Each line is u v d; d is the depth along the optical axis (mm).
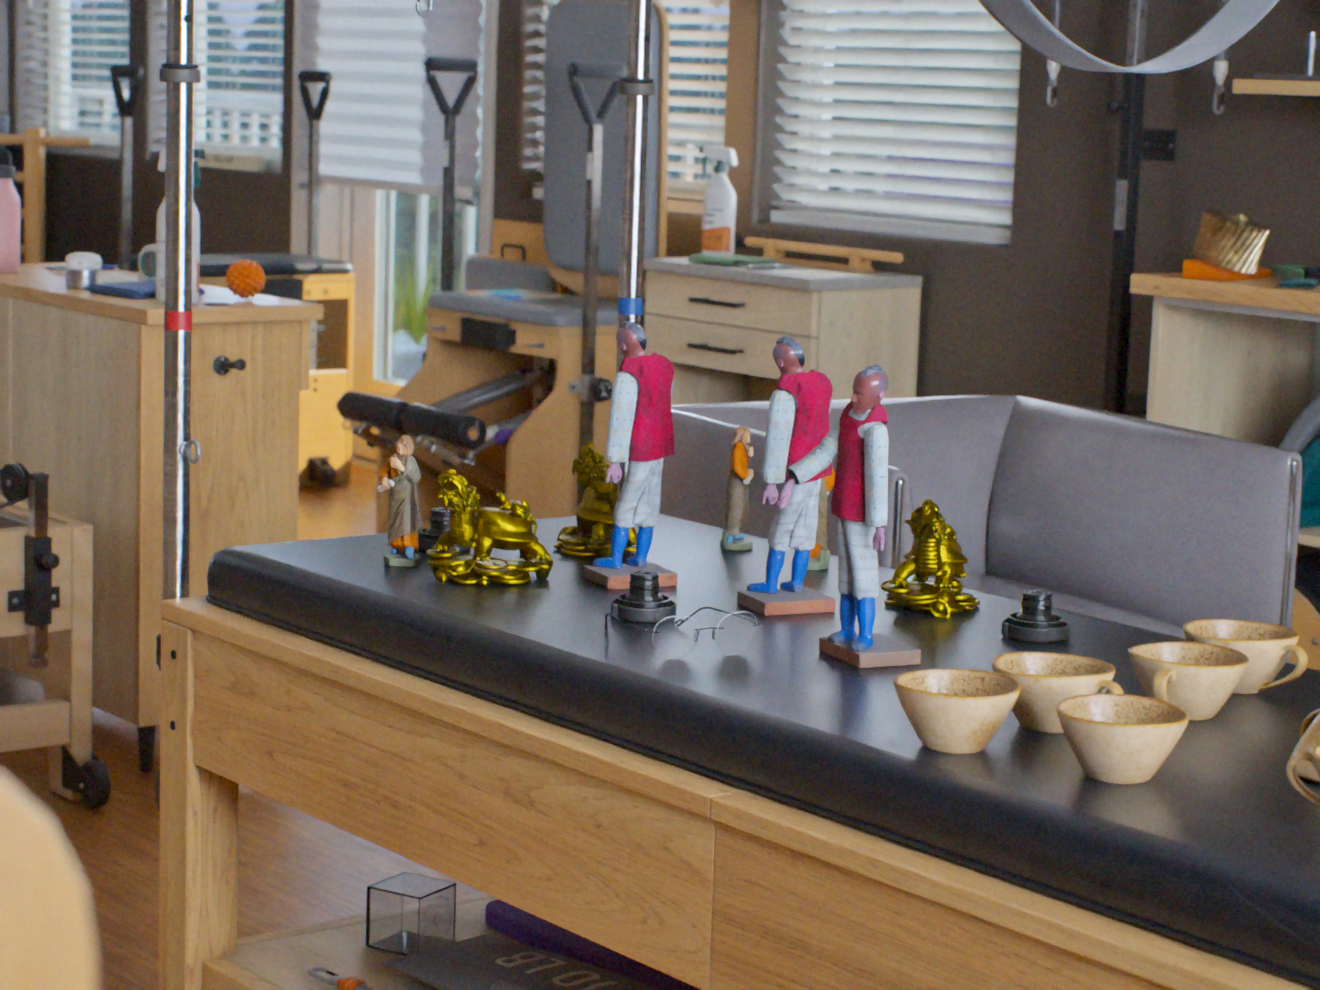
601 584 3075
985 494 4261
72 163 9537
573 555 3252
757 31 6649
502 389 6925
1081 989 2125
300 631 3074
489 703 2785
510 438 6465
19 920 667
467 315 6795
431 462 6998
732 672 2662
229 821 3272
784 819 2391
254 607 3158
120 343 4640
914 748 2386
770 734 2455
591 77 6422
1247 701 2614
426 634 2879
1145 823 2169
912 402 4313
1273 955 2015
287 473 4787
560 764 2638
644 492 3095
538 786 2679
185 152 3204
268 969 3248
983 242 6169
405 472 3137
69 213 9580
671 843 2519
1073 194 5874
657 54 6642
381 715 2897
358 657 2978
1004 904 2175
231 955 3293
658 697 2581
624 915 2583
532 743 2670
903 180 6366
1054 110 5901
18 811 664
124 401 4642
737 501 3330
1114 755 2269
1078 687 2428
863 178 6476
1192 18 5586
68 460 4822
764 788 2461
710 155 6515
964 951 2224
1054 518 4104
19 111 9889
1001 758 2361
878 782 2341
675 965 2526
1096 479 4065
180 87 3190
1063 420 4237
